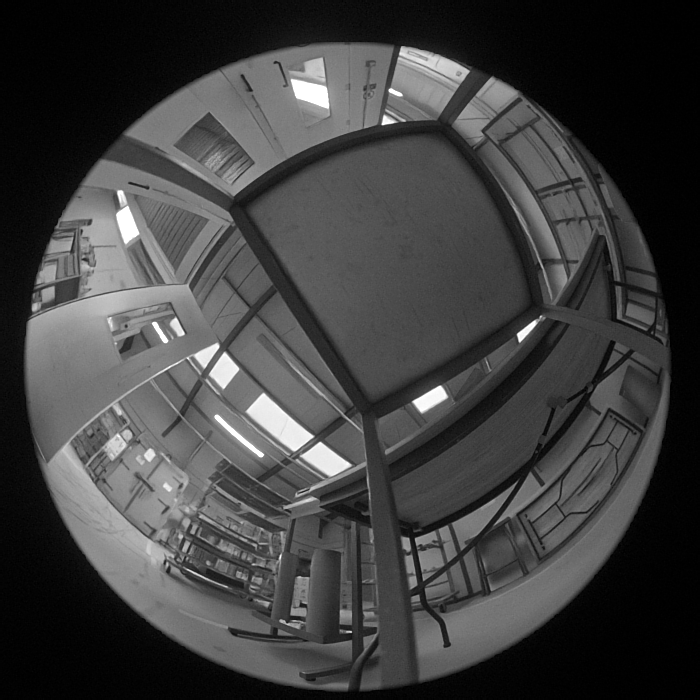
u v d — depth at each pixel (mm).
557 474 855
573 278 232
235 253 2117
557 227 812
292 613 680
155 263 1483
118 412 2038
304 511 855
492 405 343
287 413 5121
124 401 2874
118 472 1231
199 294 2088
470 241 272
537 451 330
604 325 96
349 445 5830
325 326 346
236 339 4517
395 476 408
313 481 6199
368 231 279
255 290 4230
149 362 970
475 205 236
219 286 4039
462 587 678
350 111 614
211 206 1027
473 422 356
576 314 172
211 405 4936
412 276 309
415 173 221
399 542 143
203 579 491
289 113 445
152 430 3475
